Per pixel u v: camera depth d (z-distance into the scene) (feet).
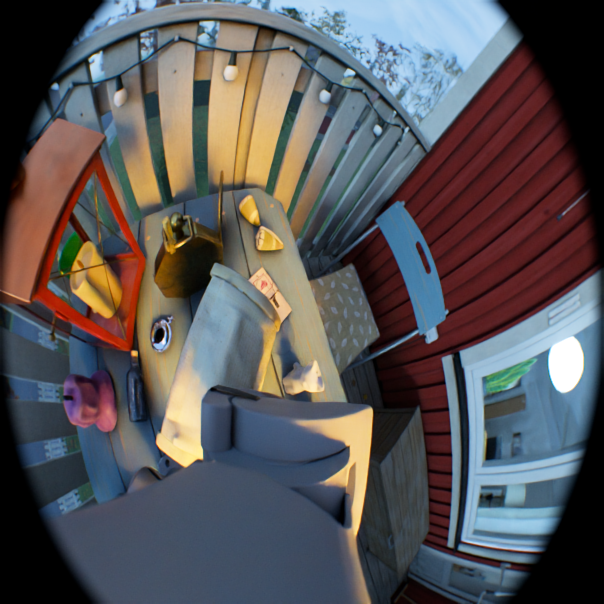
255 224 1.230
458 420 2.047
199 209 1.088
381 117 1.312
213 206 1.146
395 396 3.736
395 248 1.956
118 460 0.388
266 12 0.309
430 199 2.204
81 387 0.231
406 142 1.746
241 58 0.591
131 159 0.653
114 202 0.356
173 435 0.324
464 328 2.013
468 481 1.557
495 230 1.151
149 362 0.700
